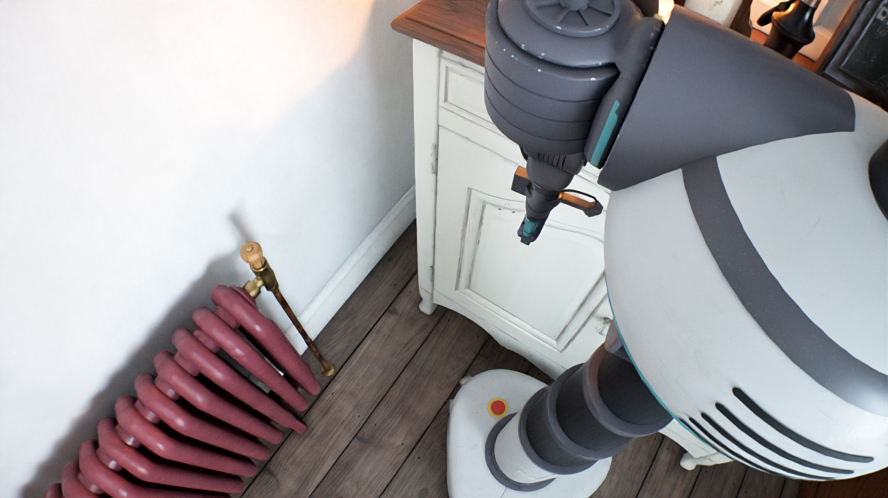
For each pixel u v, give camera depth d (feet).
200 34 1.867
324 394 4.348
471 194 2.815
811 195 0.539
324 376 4.437
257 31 2.154
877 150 0.524
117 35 1.511
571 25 0.685
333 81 2.931
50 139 1.468
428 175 2.898
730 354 0.575
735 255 0.573
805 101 0.588
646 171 0.715
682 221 0.644
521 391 3.598
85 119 1.573
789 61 0.636
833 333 0.496
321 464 4.013
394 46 3.310
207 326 2.401
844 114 0.578
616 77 0.702
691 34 0.637
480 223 3.042
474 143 2.434
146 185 2.037
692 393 0.638
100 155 1.721
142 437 2.118
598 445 1.763
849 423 0.498
